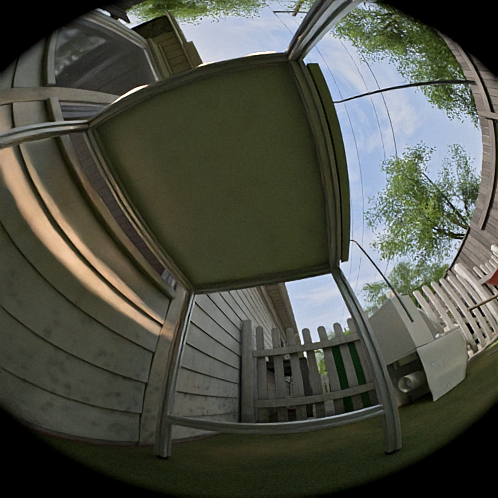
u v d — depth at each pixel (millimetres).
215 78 303
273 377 2186
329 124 367
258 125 394
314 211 553
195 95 334
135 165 451
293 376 1083
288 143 424
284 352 1273
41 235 303
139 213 542
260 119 384
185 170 471
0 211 176
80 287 391
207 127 396
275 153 443
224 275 735
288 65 267
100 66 396
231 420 717
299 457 169
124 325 493
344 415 216
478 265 1484
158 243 616
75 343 293
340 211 545
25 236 252
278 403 873
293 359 1222
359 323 441
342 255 646
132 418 266
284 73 291
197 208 548
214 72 272
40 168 289
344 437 271
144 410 329
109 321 442
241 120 386
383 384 257
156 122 375
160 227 590
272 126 395
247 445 333
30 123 196
